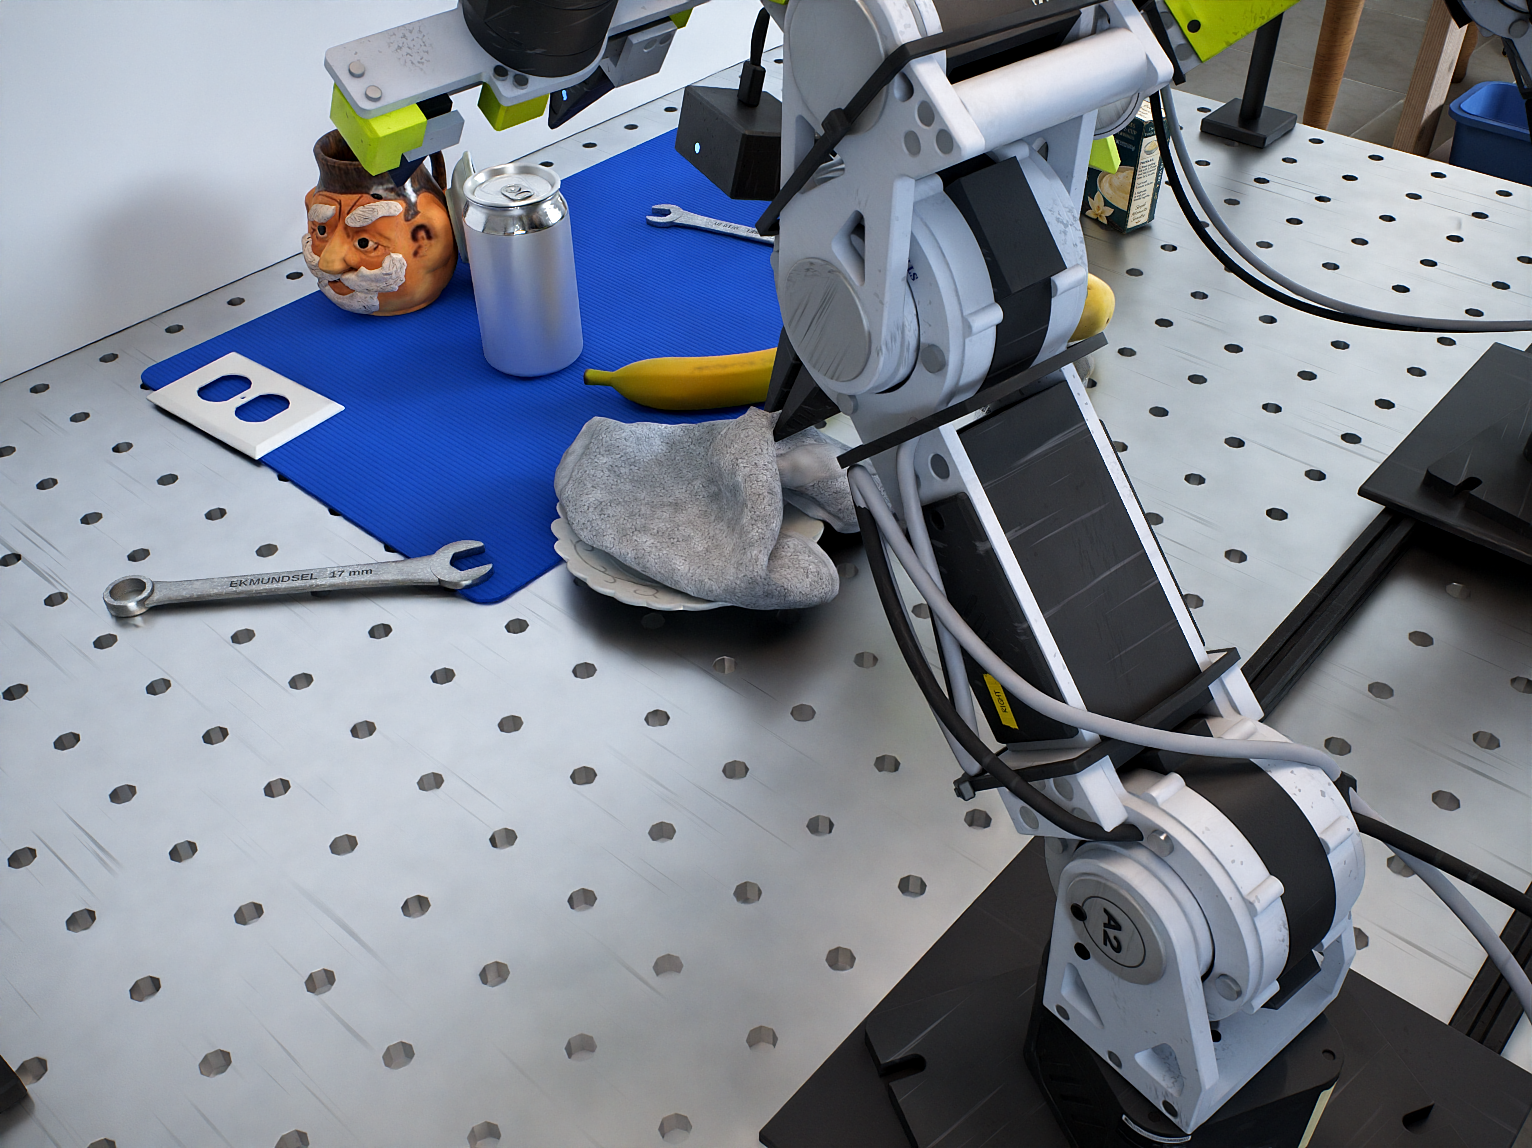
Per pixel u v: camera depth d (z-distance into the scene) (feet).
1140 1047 1.448
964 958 1.872
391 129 1.674
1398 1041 1.771
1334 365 3.112
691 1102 1.817
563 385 3.079
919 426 1.336
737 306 3.325
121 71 3.044
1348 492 2.765
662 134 4.071
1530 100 2.146
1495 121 7.796
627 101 4.200
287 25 3.287
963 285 1.267
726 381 2.934
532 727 2.320
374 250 3.150
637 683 2.394
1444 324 2.461
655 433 2.704
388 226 3.140
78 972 1.977
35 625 2.526
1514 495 2.560
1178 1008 1.368
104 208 3.143
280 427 2.937
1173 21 2.162
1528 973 1.866
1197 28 2.153
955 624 1.376
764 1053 1.911
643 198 3.761
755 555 2.357
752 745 2.283
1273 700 2.305
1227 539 2.661
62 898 2.073
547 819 2.173
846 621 2.504
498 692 2.382
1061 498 1.395
